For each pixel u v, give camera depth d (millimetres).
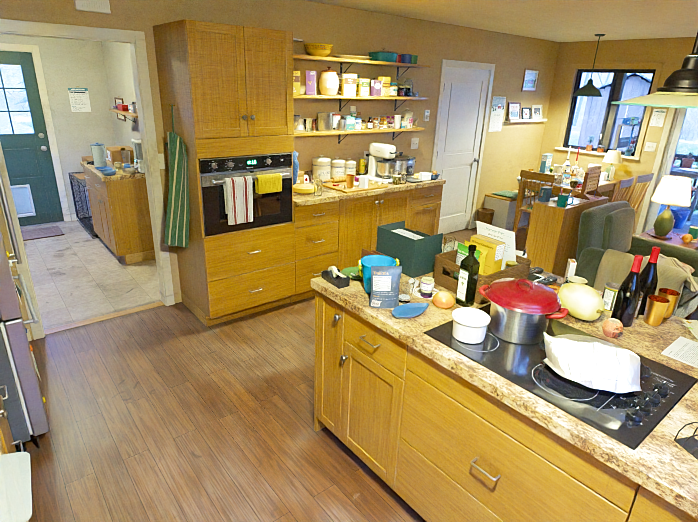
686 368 1599
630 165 5974
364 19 4262
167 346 3297
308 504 2105
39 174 5658
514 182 6695
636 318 1943
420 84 4950
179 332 3484
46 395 2749
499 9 3932
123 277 4394
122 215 4537
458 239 5861
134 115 4360
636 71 5757
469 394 1594
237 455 2365
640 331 1838
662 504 1157
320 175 4248
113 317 3656
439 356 1636
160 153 3486
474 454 1633
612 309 1978
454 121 5484
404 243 2251
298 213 3698
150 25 3189
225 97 3053
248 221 3343
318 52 3820
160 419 2592
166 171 3554
